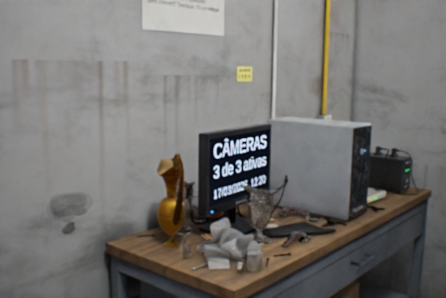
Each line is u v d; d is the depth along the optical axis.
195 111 1.939
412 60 2.675
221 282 1.347
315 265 1.628
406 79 2.707
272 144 2.070
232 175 1.716
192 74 1.904
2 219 1.394
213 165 1.624
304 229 1.798
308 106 2.563
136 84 1.706
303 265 1.550
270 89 2.296
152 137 1.787
